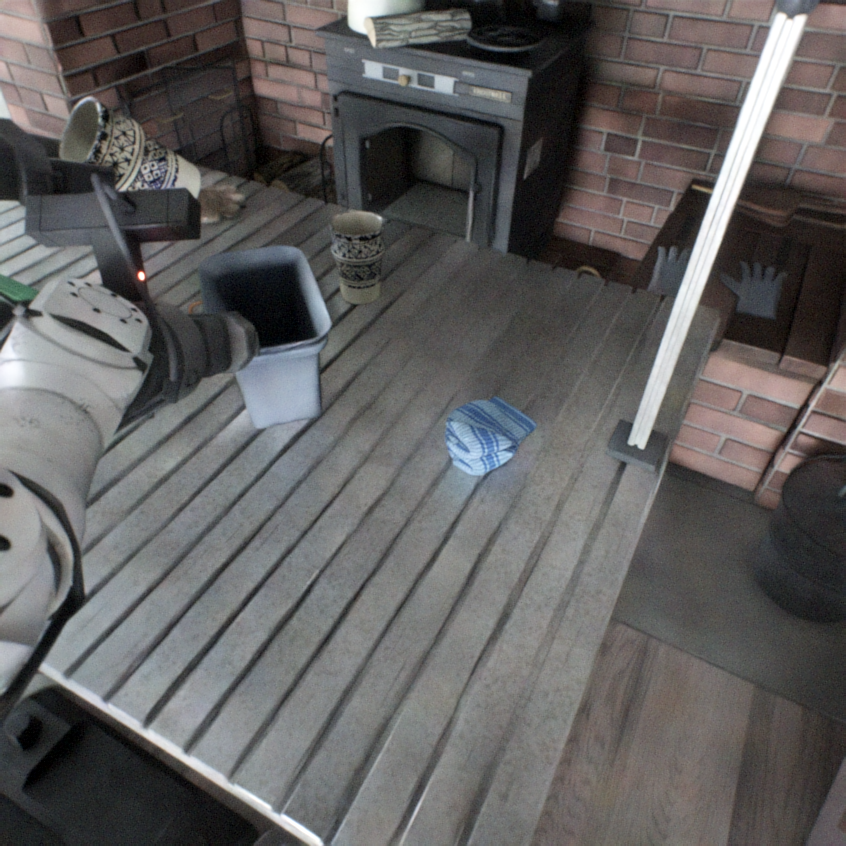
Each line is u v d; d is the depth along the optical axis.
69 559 0.276
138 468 0.771
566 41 1.683
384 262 1.109
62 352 0.356
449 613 0.655
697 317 1.012
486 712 0.578
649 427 0.769
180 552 0.690
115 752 1.110
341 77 1.781
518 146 1.664
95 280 1.049
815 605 1.467
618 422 0.827
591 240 2.425
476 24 1.777
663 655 1.455
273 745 0.556
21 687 0.252
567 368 0.919
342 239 0.937
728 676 1.426
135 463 0.782
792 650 1.467
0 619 0.215
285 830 1.203
